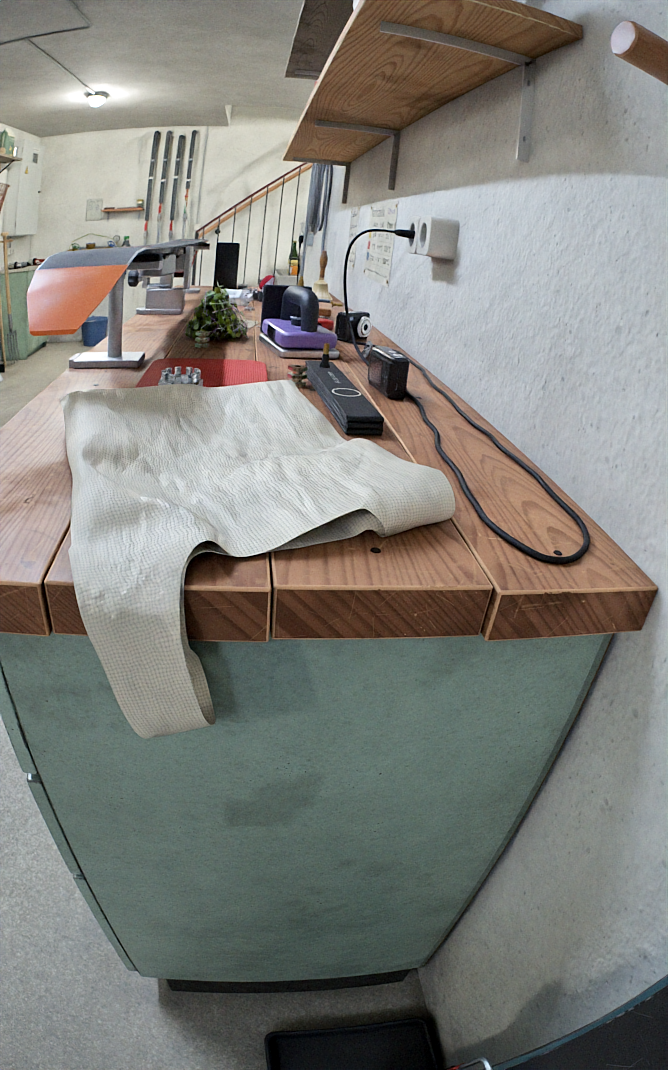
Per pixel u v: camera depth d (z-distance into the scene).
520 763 0.490
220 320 0.982
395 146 1.096
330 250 2.052
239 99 3.415
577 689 0.453
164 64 2.447
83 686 0.382
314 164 1.975
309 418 0.585
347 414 0.593
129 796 0.445
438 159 0.857
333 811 0.483
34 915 0.796
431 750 0.459
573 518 0.474
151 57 2.289
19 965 0.687
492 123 0.634
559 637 0.420
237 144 4.567
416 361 0.994
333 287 1.956
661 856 0.335
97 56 2.133
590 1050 0.203
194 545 0.345
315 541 0.396
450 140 0.794
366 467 0.452
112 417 0.491
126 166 4.494
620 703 0.426
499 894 0.585
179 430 0.540
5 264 3.943
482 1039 0.530
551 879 0.482
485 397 0.723
